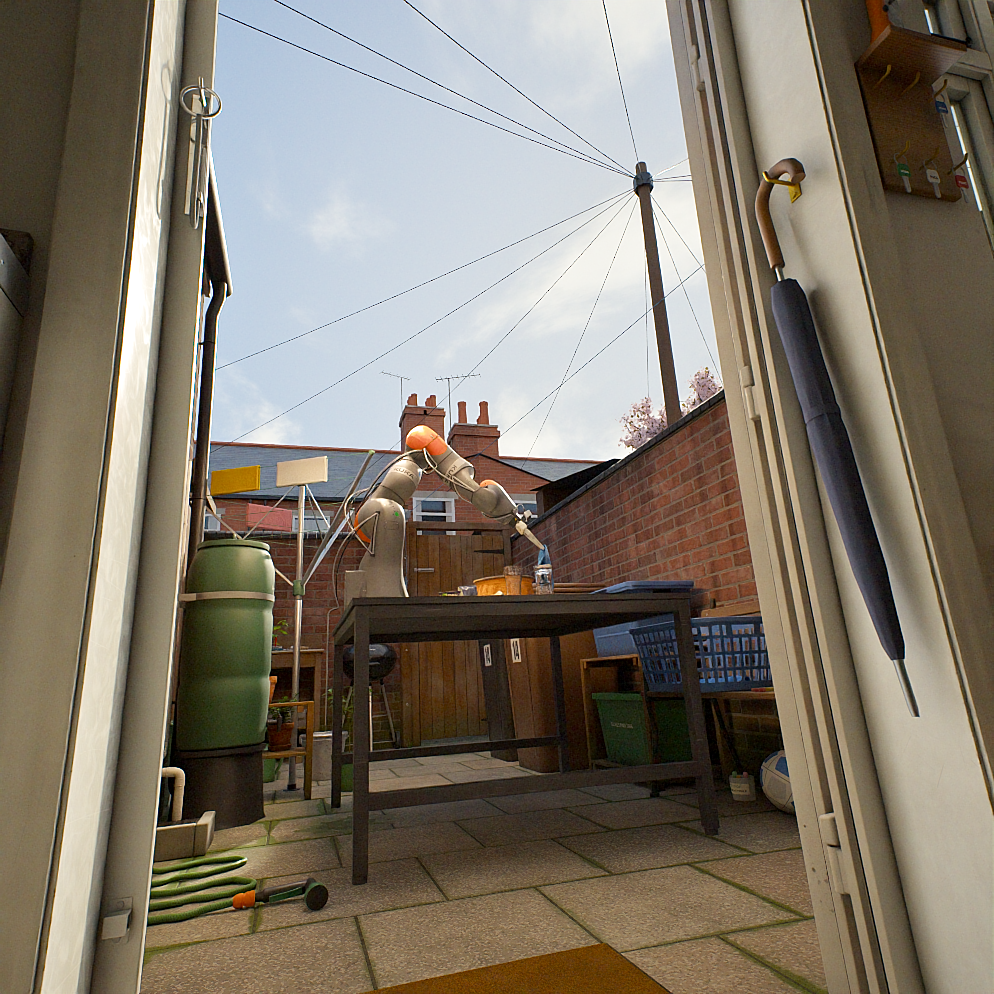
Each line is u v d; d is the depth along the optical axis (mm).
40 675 528
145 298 718
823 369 986
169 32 826
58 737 524
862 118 1045
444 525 6171
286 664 5022
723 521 3223
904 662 881
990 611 837
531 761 3765
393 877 1849
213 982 1261
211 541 2976
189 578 2959
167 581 728
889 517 908
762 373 1139
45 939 497
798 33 1113
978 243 1070
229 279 3743
